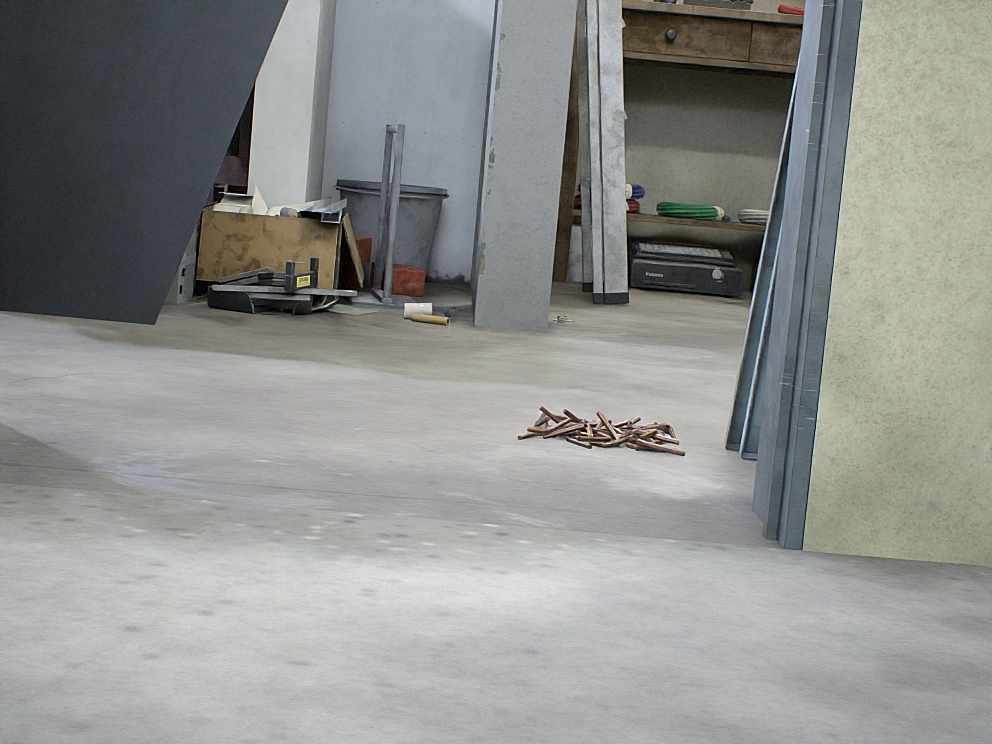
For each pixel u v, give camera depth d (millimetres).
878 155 1758
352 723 1137
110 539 1581
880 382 1783
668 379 3190
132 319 3327
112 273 3339
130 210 3353
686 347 3811
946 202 1764
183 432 2174
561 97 3806
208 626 1331
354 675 1241
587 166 5151
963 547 1803
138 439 2098
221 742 1080
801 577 1677
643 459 2281
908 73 1749
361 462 2077
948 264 1771
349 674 1242
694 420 2686
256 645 1292
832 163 1759
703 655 1373
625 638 1403
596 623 1441
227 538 1626
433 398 2672
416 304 3873
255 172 4459
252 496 1825
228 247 3970
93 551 1531
